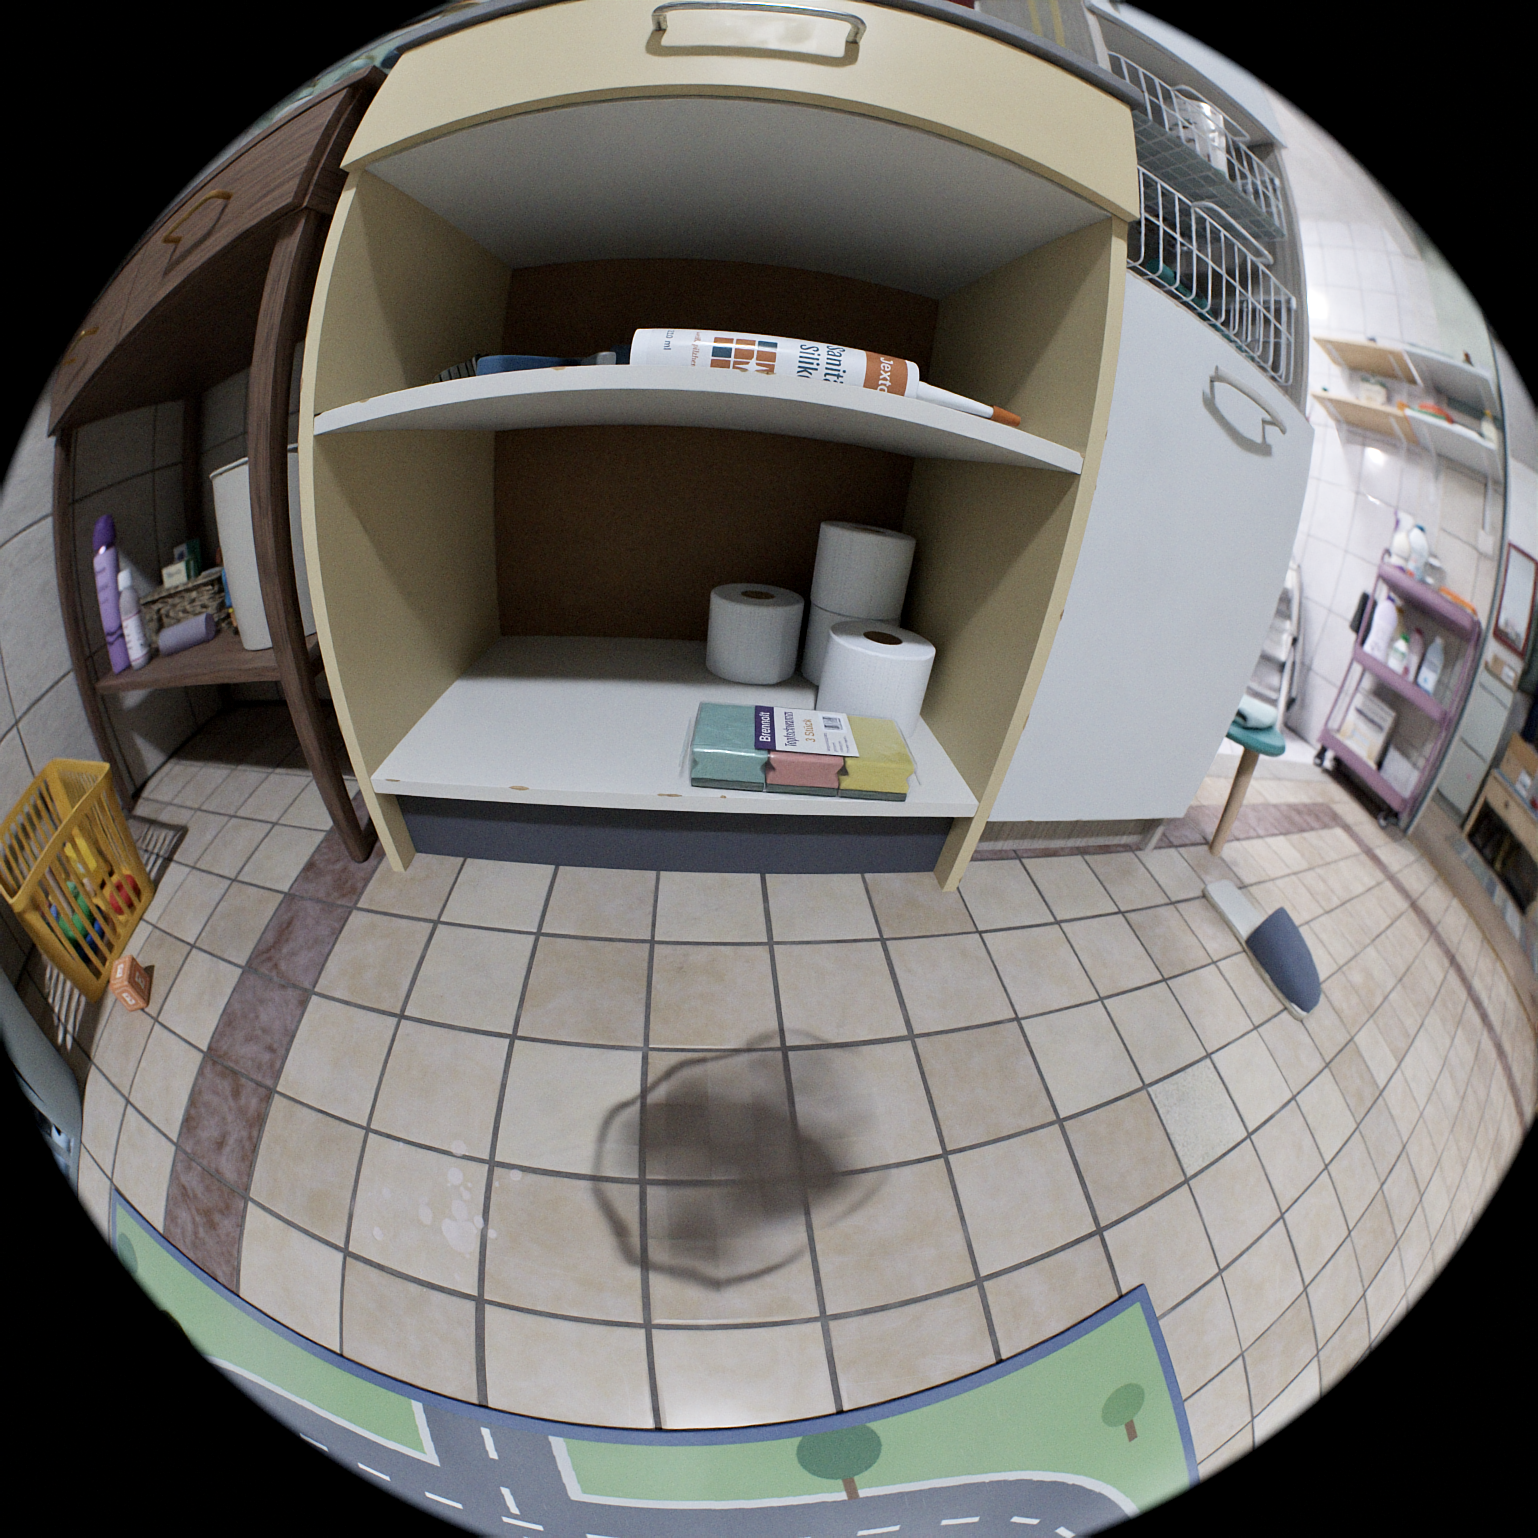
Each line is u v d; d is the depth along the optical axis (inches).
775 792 16.72
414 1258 5.90
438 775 15.00
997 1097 12.57
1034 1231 8.73
